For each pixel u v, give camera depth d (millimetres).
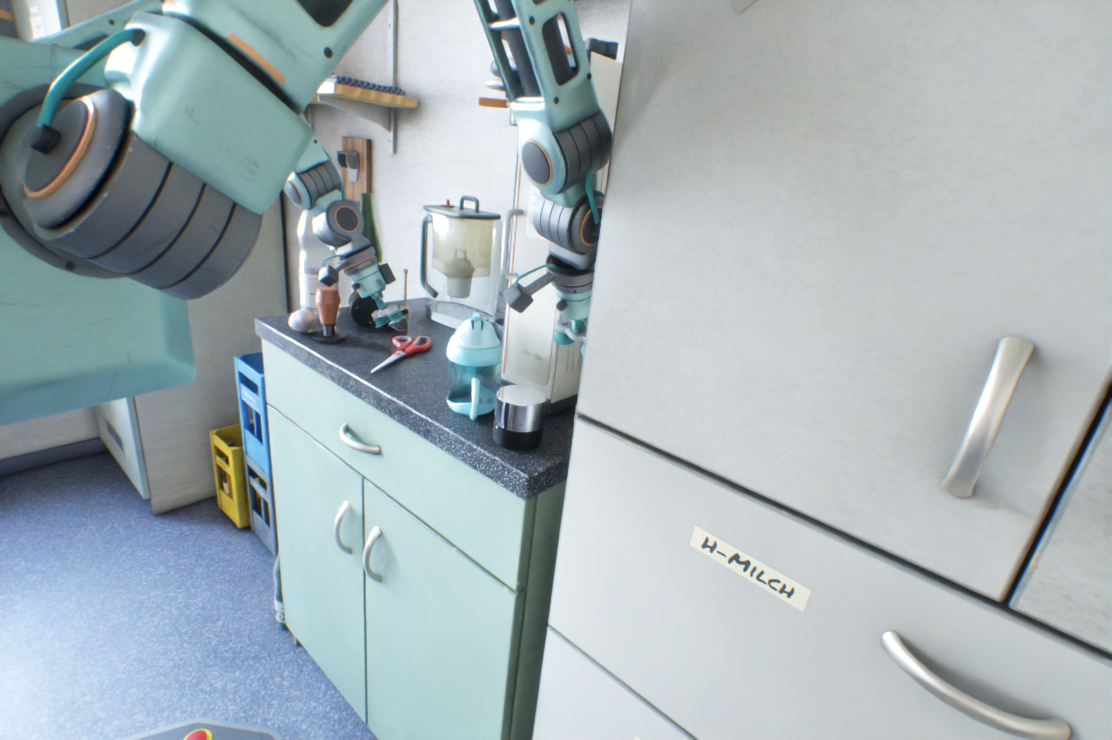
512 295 634
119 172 302
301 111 383
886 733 469
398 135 1455
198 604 1592
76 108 315
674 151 491
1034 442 366
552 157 531
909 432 413
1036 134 337
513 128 1193
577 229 591
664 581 594
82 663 1383
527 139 543
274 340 1117
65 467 2132
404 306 1270
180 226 334
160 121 310
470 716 920
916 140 376
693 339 515
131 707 1293
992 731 416
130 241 324
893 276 400
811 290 439
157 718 1276
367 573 1009
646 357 553
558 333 757
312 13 362
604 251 560
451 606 890
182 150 323
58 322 405
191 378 529
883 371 417
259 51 336
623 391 580
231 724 1021
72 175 302
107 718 1264
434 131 1360
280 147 363
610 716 693
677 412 542
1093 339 338
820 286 434
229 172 346
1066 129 328
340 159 1575
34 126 338
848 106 398
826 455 456
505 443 748
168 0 331
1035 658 390
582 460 638
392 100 1311
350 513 1066
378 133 1510
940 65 360
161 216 325
